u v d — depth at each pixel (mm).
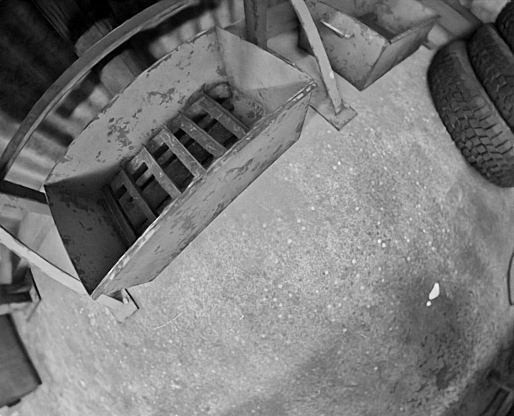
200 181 287
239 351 420
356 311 433
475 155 457
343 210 490
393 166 513
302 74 330
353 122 546
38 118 263
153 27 443
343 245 472
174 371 405
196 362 413
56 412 305
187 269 469
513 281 397
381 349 403
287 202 499
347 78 570
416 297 429
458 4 474
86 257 308
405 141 530
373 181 505
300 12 349
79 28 223
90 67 281
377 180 505
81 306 443
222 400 383
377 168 513
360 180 506
